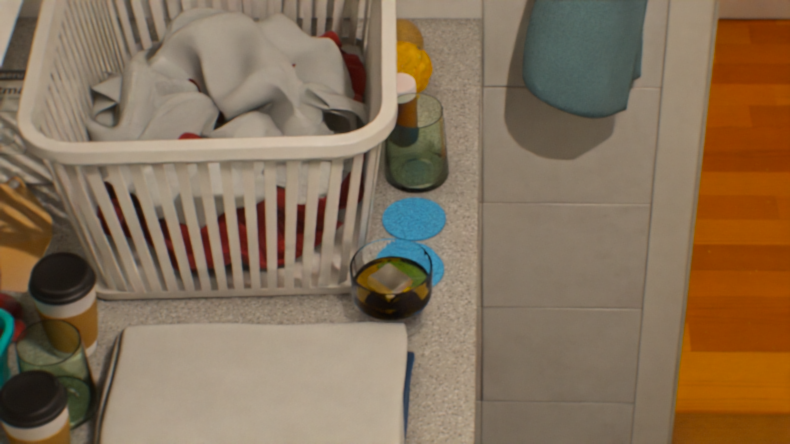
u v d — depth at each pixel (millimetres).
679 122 2402
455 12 2305
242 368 1805
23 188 2057
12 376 1872
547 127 2422
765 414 3000
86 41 2234
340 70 2109
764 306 3184
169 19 2321
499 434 2835
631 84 2369
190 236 1868
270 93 1983
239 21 2085
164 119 1997
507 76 2368
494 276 2609
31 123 1790
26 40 2296
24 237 2026
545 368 2731
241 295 1943
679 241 2543
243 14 2096
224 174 1798
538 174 2478
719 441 2954
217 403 1771
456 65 2234
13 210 2045
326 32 2193
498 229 2548
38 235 2028
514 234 2553
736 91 3625
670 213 2509
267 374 1798
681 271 2581
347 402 1768
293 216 1847
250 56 2018
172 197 1963
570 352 2706
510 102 2397
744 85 3639
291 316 1924
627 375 2734
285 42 2156
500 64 2356
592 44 2176
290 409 1765
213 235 1868
